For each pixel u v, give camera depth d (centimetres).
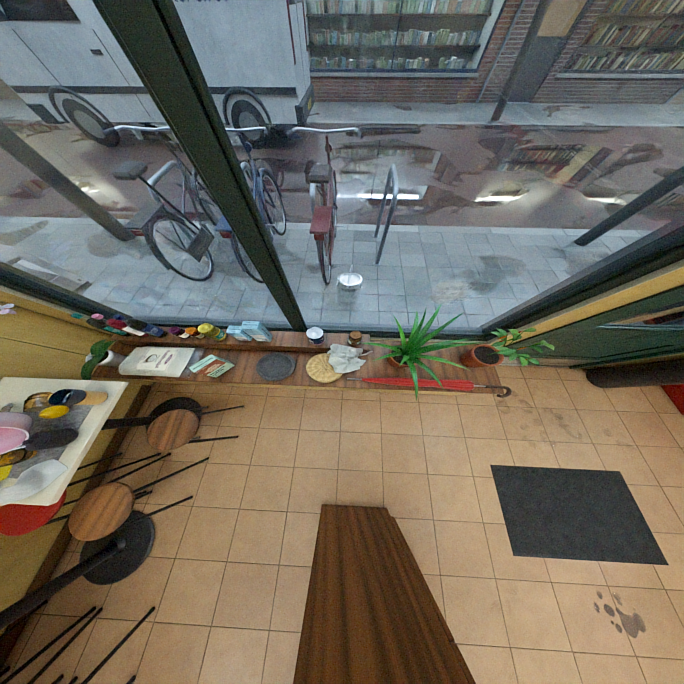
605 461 129.9
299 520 116.1
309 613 57.4
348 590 65.0
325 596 62.6
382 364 106.7
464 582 103.9
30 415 77.1
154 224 150.9
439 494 121.8
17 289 77.7
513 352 72.7
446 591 102.4
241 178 36.0
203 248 196.4
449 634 53.7
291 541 111.8
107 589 103.1
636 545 110.2
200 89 25.8
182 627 96.9
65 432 70.0
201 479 126.1
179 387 154.8
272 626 97.0
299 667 45.6
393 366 104.5
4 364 86.9
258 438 137.2
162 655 92.9
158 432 98.8
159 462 130.5
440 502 119.9
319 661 46.9
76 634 89.4
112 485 88.5
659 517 116.3
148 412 145.8
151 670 90.9
